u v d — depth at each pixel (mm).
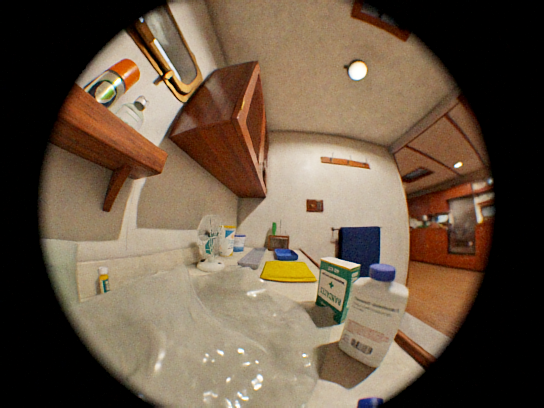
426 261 1105
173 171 288
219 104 235
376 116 598
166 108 200
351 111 652
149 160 125
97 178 82
